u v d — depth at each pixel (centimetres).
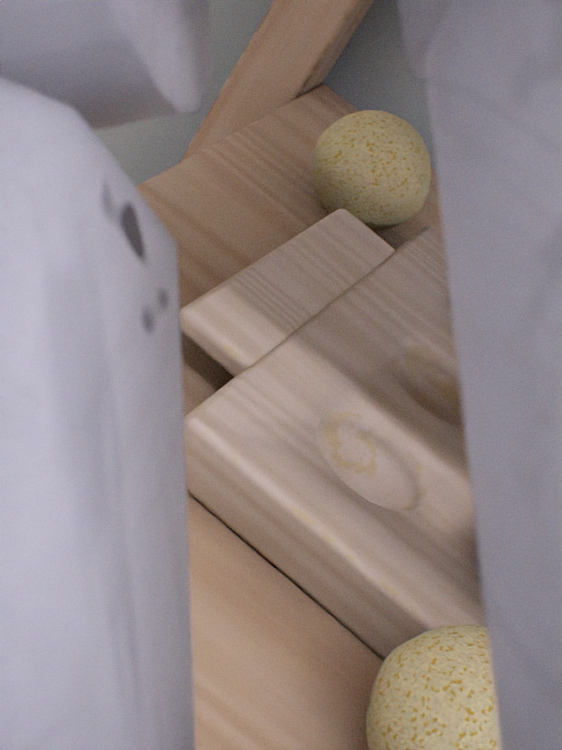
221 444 34.5
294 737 31.1
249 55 61.0
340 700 32.8
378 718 30.0
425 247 50.4
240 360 38.1
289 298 41.9
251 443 35.1
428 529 36.6
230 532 35.3
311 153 56.4
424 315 46.2
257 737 30.4
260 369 38.0
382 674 30.6
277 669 32.4
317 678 32.9
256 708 31.1
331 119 60.4
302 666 33.0
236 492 34.7
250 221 48.9
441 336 45.7
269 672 32.2
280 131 56.3
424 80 63.0
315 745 31.2
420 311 46.2
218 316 38.9
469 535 37.5
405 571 34.6
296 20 59.5
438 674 29.4
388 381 41.4
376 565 34.2
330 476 36.0
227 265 45.6
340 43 60.9
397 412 40.3
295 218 51.0
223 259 45.7
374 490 38.9
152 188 46.7
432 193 60.4
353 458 39.2
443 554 36.1
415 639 31.0
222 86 66.8
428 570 35.2
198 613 32.4
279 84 61.0
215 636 32.1
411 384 44.4
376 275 46.4
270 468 34.8
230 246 46.7
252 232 48.3
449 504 38.1
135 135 69.6
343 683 33.3
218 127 62.9
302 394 38.2
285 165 54.1
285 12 59.6
